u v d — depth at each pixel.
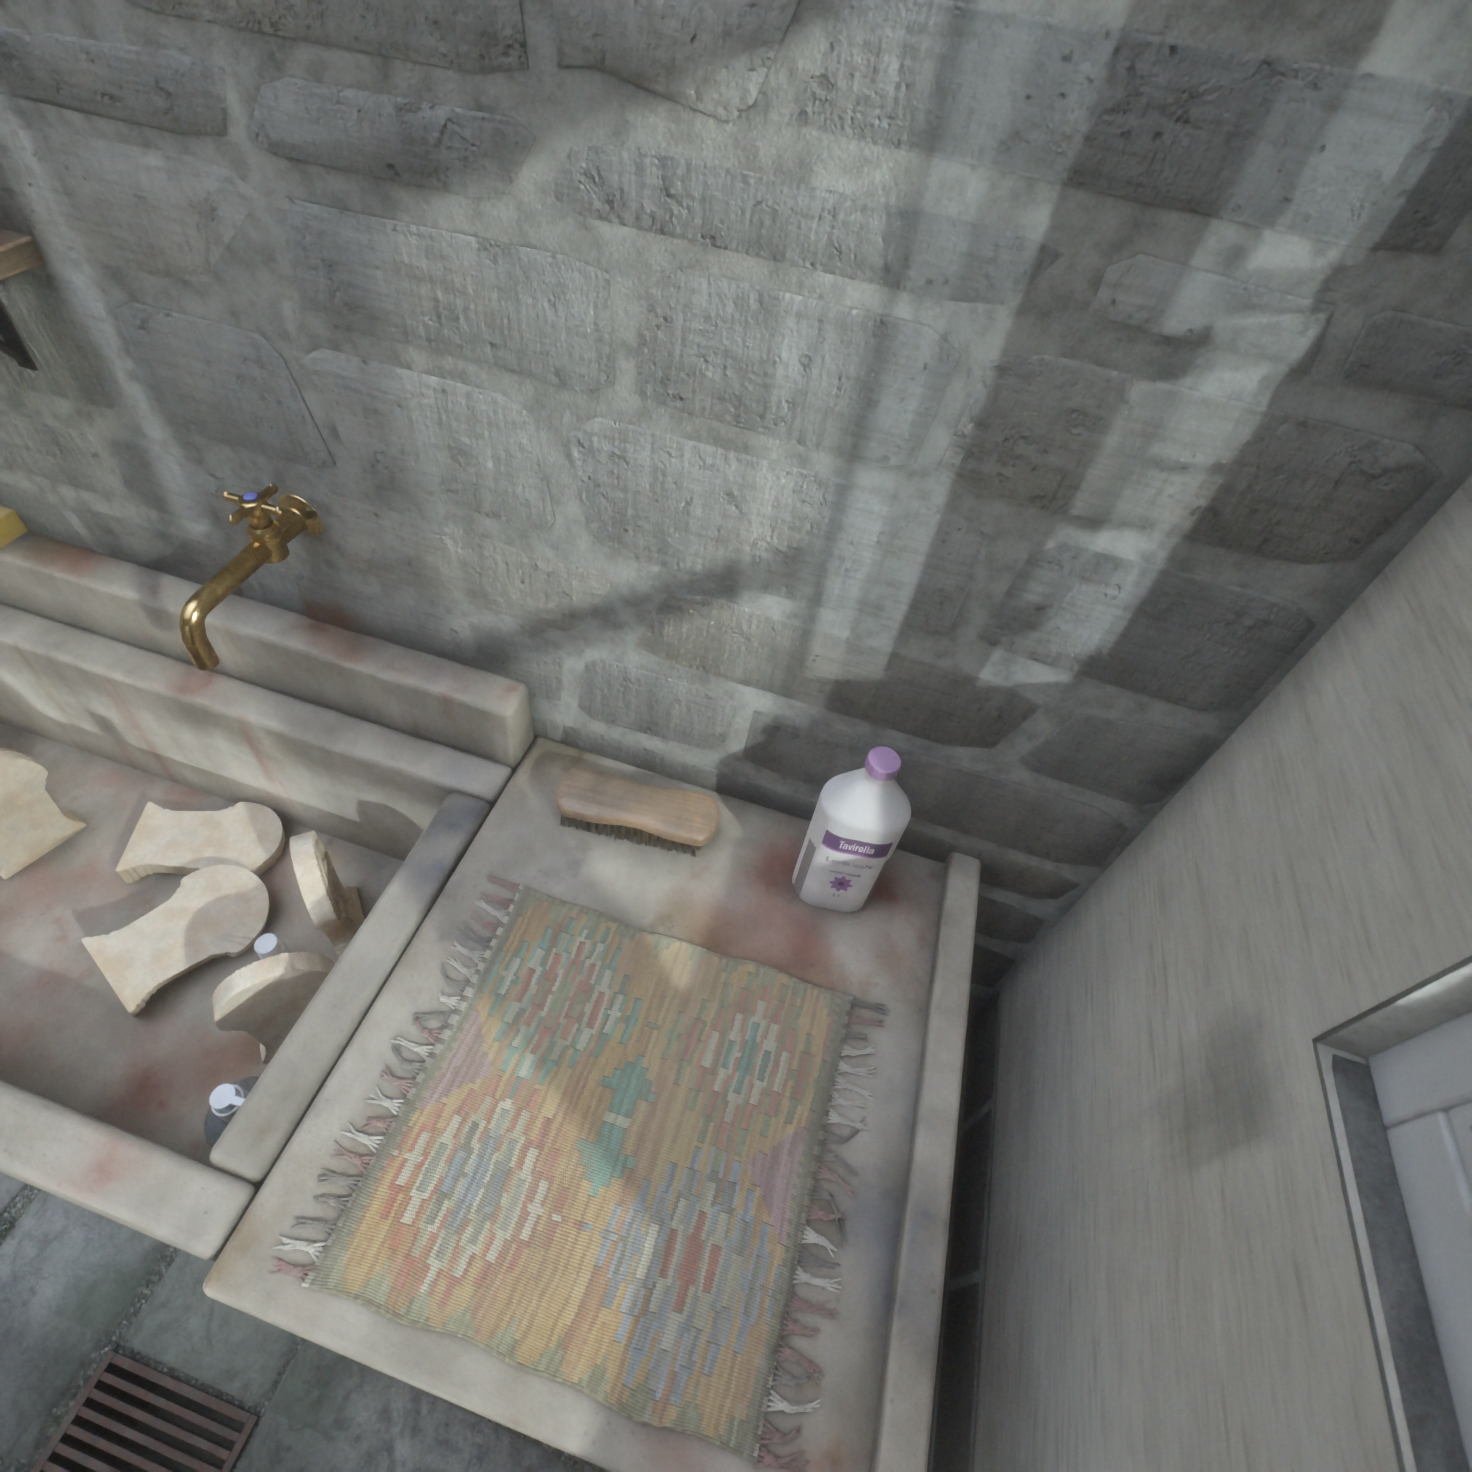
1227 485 0.577
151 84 0.607
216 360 0.777
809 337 0.592
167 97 0.610
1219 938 0.659
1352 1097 0.499
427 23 0.523
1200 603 0.650
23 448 0.964
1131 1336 0.619
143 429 0.881
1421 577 0.547
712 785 1.028
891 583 0.726
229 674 1.090
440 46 0.531
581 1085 0.780
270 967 0.890
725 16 0.475
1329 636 0.631
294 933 1.119
